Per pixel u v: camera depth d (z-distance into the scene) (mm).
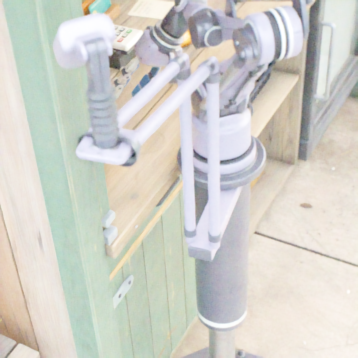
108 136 937
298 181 2744
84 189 1326
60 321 1618
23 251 1522
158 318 1981
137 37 1854
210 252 1382
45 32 1096
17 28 1118
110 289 1536
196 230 1387
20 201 1415
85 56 864
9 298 1682
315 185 2718
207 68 1109
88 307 1502
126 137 952
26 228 1462
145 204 1523
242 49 1075
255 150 1522
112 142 946
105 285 1511
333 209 2623
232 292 1725
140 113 1735
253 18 1101
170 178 1583
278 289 2415
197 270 1732
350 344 2234
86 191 1334
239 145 1457
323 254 2496
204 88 1403
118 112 1025
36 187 1358
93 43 862
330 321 2301
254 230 2461
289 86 2358
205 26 1373
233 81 1280
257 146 1531
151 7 2054
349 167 2757
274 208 2667
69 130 1228
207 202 1555
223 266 1665
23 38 1124
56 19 1108
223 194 1480
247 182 1481
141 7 2061
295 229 2584
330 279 2413
